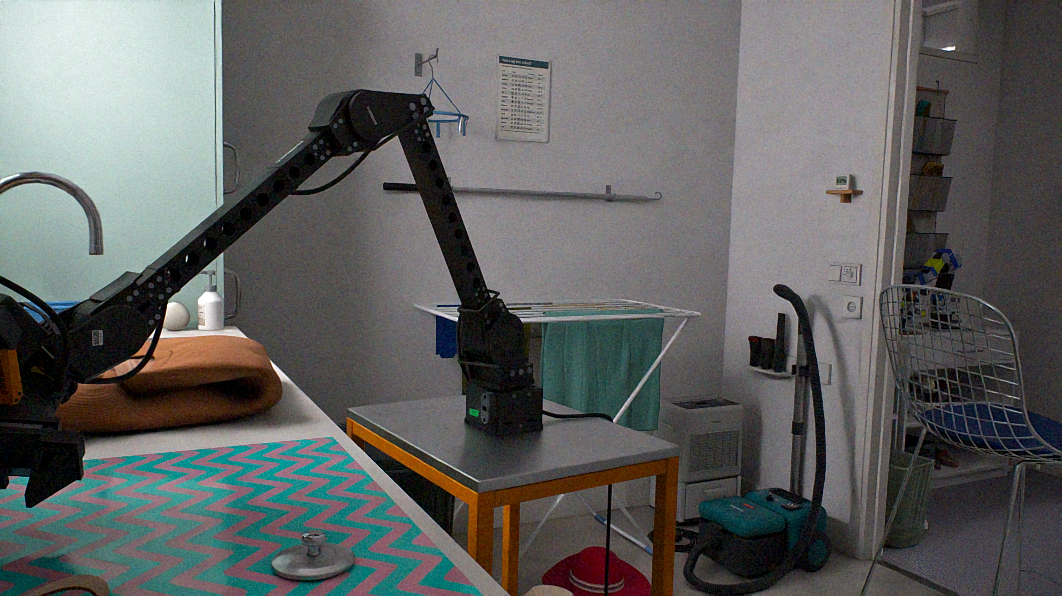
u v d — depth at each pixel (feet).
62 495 2.702
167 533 2.408
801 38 10.526
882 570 9.523
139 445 3.328
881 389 9.649
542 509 10.797
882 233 9.450
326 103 3.352
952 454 13.779
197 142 6.681
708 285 11.736
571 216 10.605
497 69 9.919
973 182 14.145
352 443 3.443
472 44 9.760
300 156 3.209
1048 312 13.533
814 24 10.327
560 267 10.605
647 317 9.035
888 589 9.022
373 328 9.552
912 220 13.356
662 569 3.965
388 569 2.203
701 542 9.266
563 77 10.354
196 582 2.094
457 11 9.635
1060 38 13.282
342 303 9.358
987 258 14.466
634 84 10.840
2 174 6.097
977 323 14.573
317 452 3.273
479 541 3.350
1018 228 13.958
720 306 11.874
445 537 2.454
